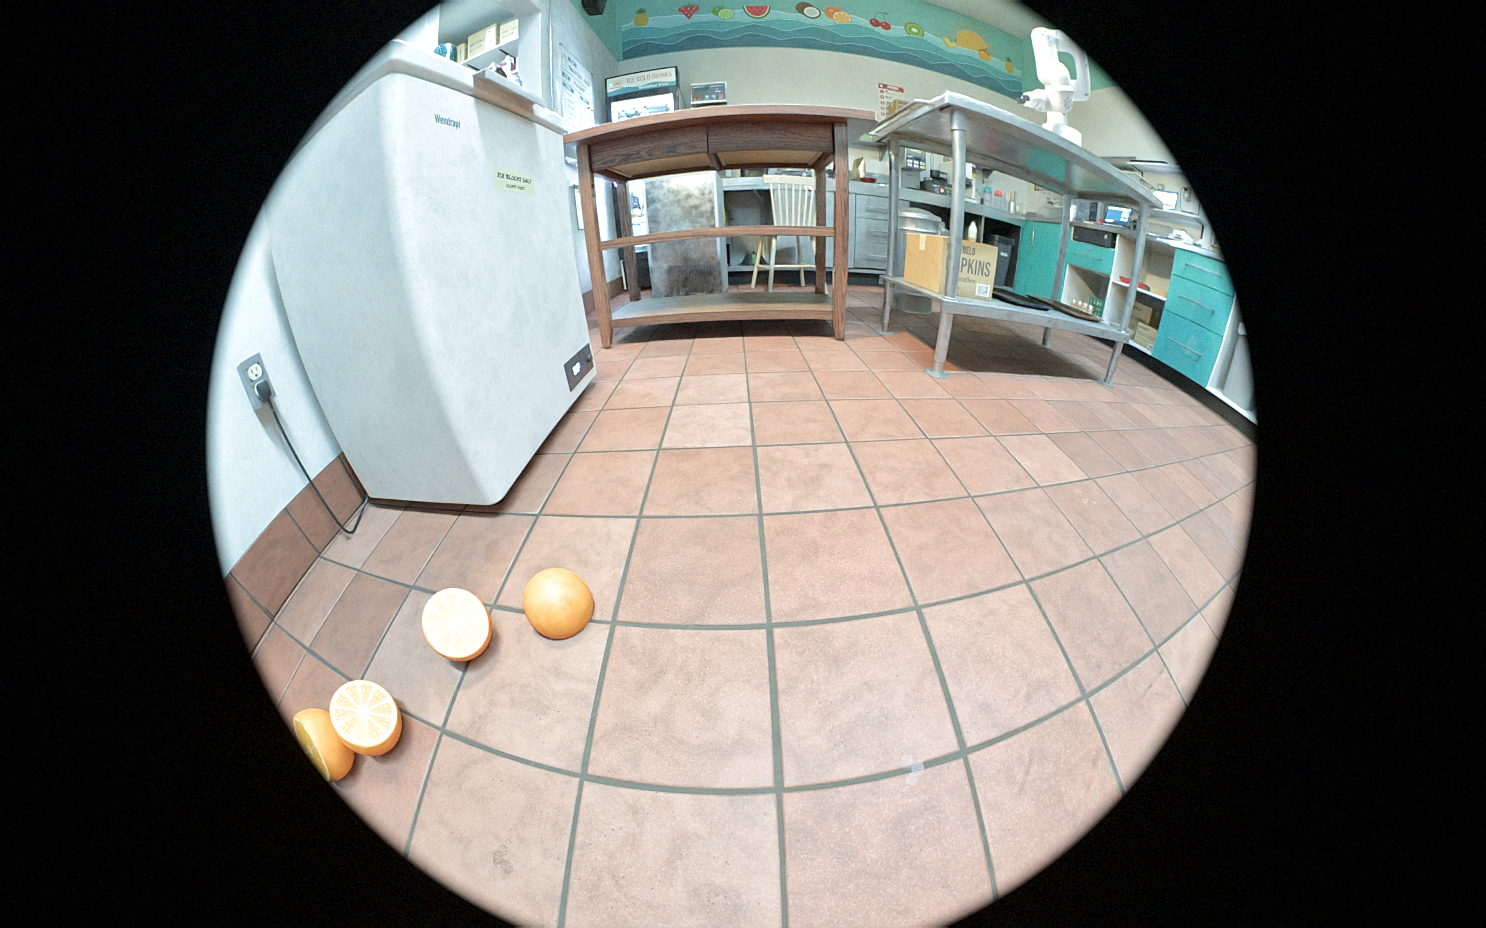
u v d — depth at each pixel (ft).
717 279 7.100
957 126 2.005
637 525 1.883
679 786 0.807
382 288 1.086
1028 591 1.262
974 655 1.080
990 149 2.797
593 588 1.521
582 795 0.744
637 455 2.447
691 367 3.827
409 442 1.583
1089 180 2.362
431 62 0.667
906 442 2.412
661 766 0.864
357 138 0.636
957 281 2.880
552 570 1.367
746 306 4.621
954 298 2.966
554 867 0.499
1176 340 3.326
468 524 1.860
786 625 1.348
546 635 1.247
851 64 6.647
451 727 0.845
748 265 9.276
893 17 5.302
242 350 0.797
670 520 1.904
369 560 1.507
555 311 2.571
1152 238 3.230
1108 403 2.883
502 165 1.549
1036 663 0.960
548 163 2.086
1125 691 0.668
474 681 1.045
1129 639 0.845
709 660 1.228
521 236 1.947
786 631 1.320
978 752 0.750
